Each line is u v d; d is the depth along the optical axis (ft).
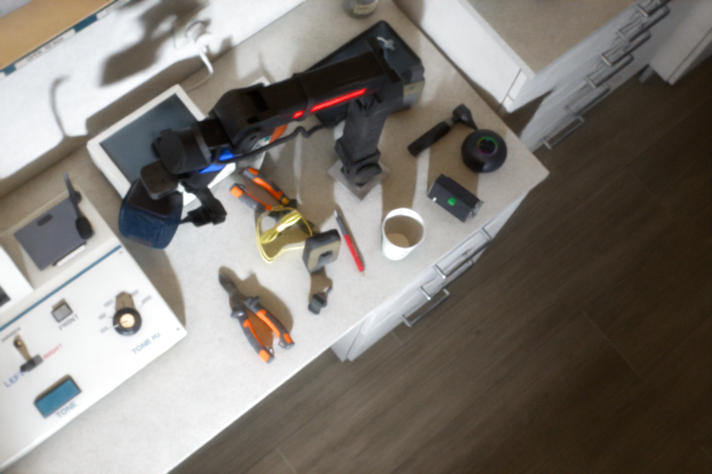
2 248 5.113
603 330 8.565
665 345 8.576
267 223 5.989
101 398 5.494
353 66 4.649
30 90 5.125
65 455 5.411
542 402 8.295
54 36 3.842
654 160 9.182
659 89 9.450
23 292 5.368
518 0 5.938
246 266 5.884
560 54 5.838
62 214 5.542
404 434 8.089
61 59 5.087
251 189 6.053
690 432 8.334
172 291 5.787
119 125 5.753
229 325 5.752
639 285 8.742
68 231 5.518
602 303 8.649
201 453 7.874
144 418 5.523
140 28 5.381
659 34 8.112
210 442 7.910
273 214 5.942
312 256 5.503
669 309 8.693
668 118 9.351
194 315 5.751
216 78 6.285
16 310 5.378
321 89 4.551
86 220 4.786
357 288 5.907
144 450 5.464
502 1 5.923
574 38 5.886
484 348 8.404
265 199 6.040
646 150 9.209
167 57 5.876
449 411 8.190
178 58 5.984
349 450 8.000
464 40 6.235
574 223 8.882
